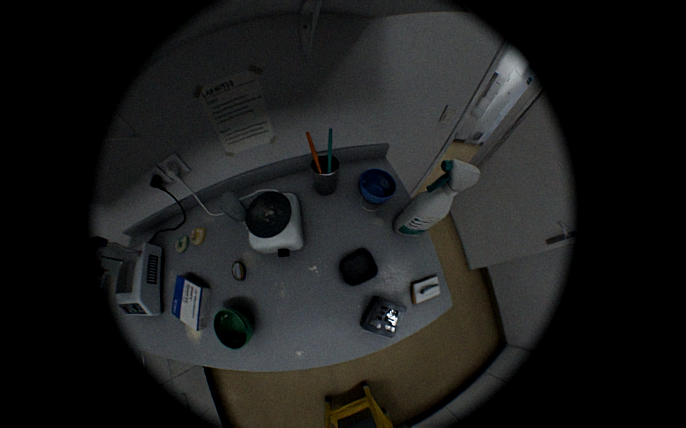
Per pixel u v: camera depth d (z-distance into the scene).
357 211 0.413
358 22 0.123
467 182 0.170
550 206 0.294
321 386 0.649
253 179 0.430
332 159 0.391
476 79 0.214
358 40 0.159
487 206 0.863
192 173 0.311
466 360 0.609
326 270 0.340
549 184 0.287
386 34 0.145
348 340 0.256
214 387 0.482
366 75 0.240
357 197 0.433
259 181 0.448
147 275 0.209
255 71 0.173
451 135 0.466
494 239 0.792
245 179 0.416
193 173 0.313
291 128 0.338
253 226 0.288
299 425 0.401
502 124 0.529
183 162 0.260
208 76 0.137
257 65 0.164
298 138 0.375
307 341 0.253
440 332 0.832
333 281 0.328
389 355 0.788
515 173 0.530
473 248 1.058
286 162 0.420
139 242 0.316
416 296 0.286
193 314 0.214
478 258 0.978
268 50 0.145
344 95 0.286
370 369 0.731
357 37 0.152
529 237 0.450
